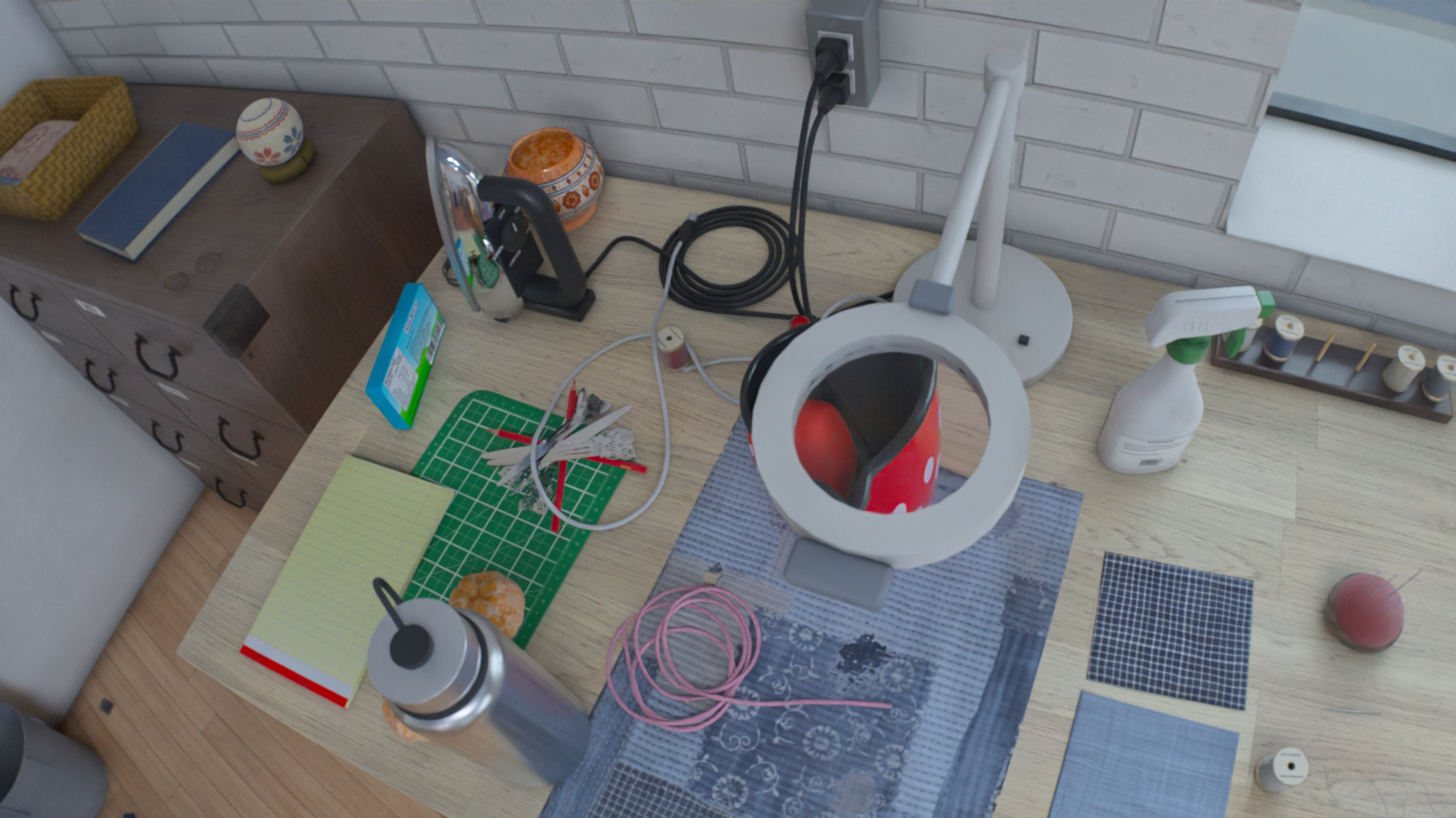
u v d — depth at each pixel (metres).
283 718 0.727
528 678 0.574
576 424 0.865
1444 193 0.797
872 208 0.998
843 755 0.660
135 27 1.218
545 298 0.953
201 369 1.076
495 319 0.973
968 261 0.904
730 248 0.997
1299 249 0.776
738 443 0.843
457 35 1.002
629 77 0.966
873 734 0.667
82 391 1.591
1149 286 0.891
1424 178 0.813
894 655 0.703
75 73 1.403
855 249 0.972
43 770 1.356
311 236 1.032
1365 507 0.710
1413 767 0.572
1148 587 0.703
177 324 0.958
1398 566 0.672
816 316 0.923
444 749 0.698
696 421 0.865
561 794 0.666
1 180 1.161
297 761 1.543
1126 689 0.657
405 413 0.892
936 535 0.475
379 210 1.139
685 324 0.939
